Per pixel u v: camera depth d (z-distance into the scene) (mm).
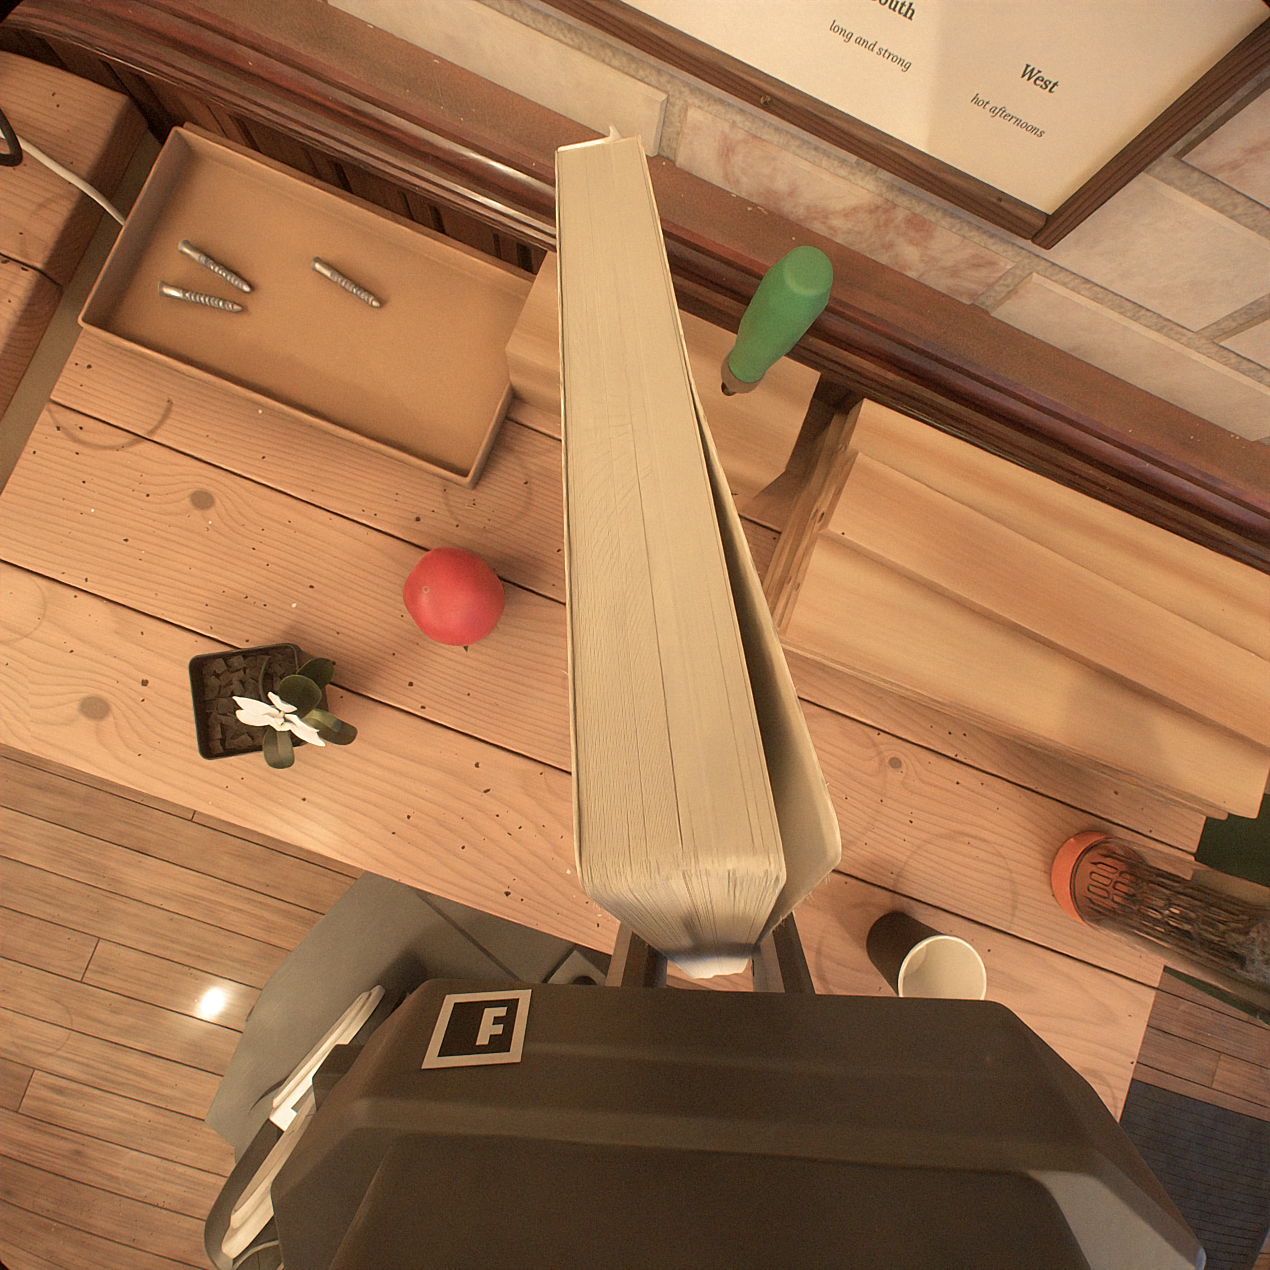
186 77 410
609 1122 76
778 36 268
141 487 411
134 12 355
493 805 429
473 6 313
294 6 339
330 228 431
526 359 377
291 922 1168
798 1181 70
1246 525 434
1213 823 699
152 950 1137
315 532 423
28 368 435
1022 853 475
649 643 65
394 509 431
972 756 474
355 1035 865
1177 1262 70
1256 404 370
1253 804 429
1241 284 305
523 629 437
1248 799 429
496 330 442
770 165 337
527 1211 68
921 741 470
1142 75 234
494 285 442
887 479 390
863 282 373
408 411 431
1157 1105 1361
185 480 414
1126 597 407
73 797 1132
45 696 398
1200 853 700
